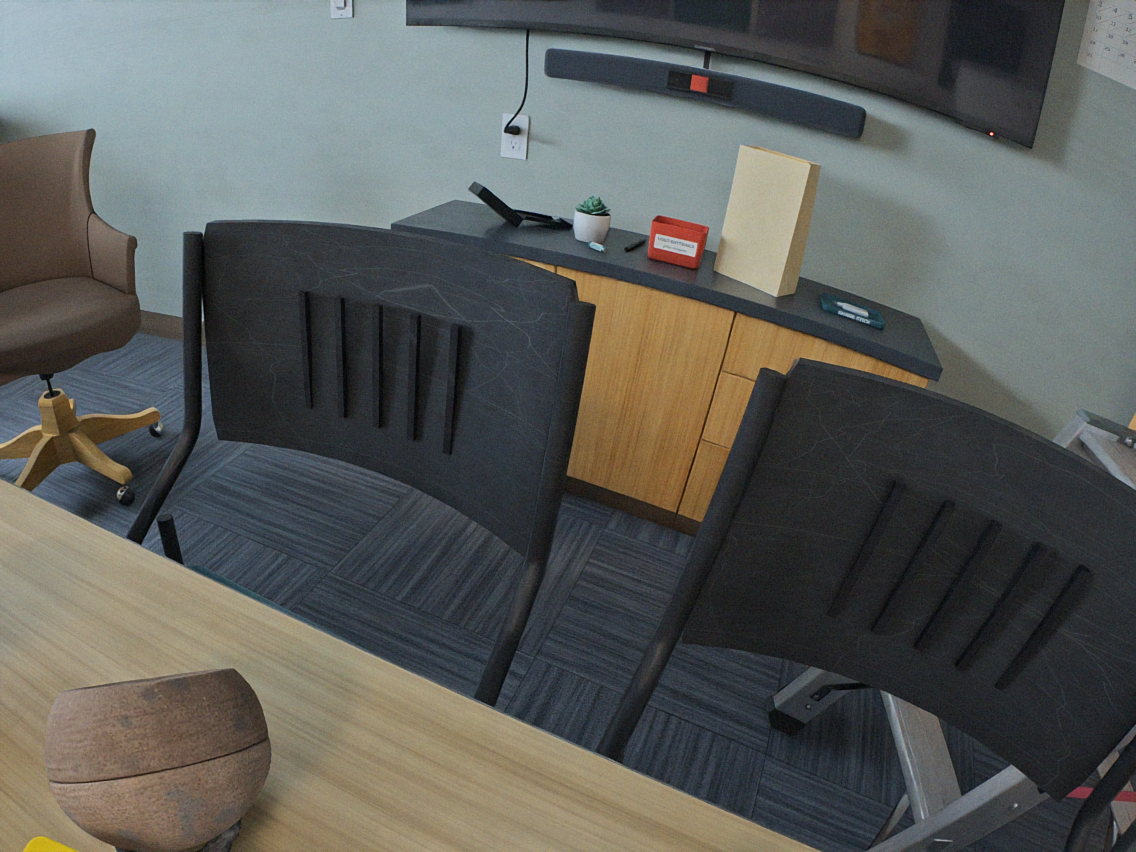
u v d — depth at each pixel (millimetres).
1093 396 997
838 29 890
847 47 903
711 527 482
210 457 1927
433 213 1545
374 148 1702
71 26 1879
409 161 1677
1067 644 384
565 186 1506
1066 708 396
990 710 457
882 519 443
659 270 1244
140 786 243
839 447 435
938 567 444
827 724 1196
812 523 478
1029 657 415
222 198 2069
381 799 327
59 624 417
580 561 1570
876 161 1060
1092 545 345
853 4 838
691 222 1271
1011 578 406
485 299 577
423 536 1645
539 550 611
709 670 1315
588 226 1341
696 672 1313
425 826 315
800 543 492
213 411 822
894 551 459
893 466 425
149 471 1885
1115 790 346
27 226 1609
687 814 311
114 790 243
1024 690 426
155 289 2493
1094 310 904
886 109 978
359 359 708
